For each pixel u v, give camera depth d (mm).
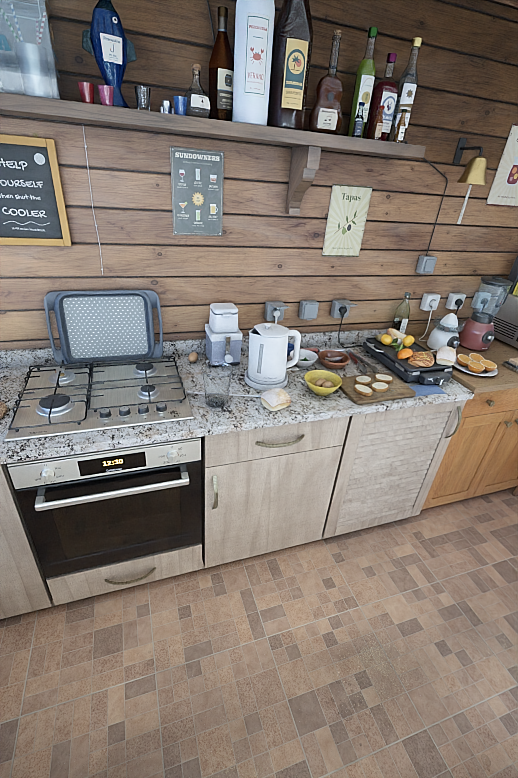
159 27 1196
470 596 1796
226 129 1228
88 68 1191
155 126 1165
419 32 1432
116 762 1210
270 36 1161
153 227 1476
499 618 1714
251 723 1321
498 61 1585
